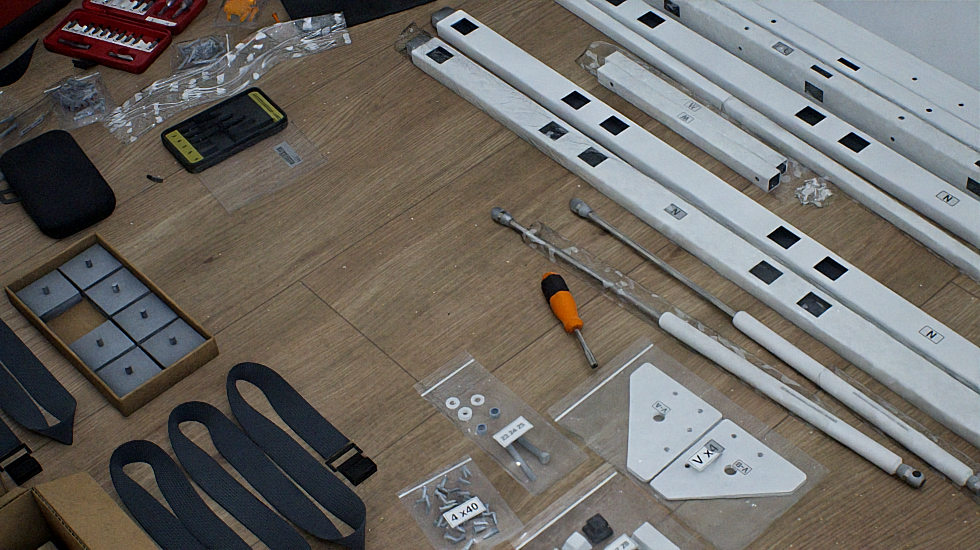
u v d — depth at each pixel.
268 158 2.308
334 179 2.266
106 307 2.093
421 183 2.246
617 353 1.999
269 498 1.880
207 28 2.539
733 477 1.843
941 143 2.133
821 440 1.881
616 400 1.947
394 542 1.826
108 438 1.965
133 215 2.245
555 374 1.983
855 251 2.091
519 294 2.083
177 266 2.167
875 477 1.838
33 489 1.760
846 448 1.870
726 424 1.897
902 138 2.173
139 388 1.975
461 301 2.082
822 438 1.883
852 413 1.892
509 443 1.875
